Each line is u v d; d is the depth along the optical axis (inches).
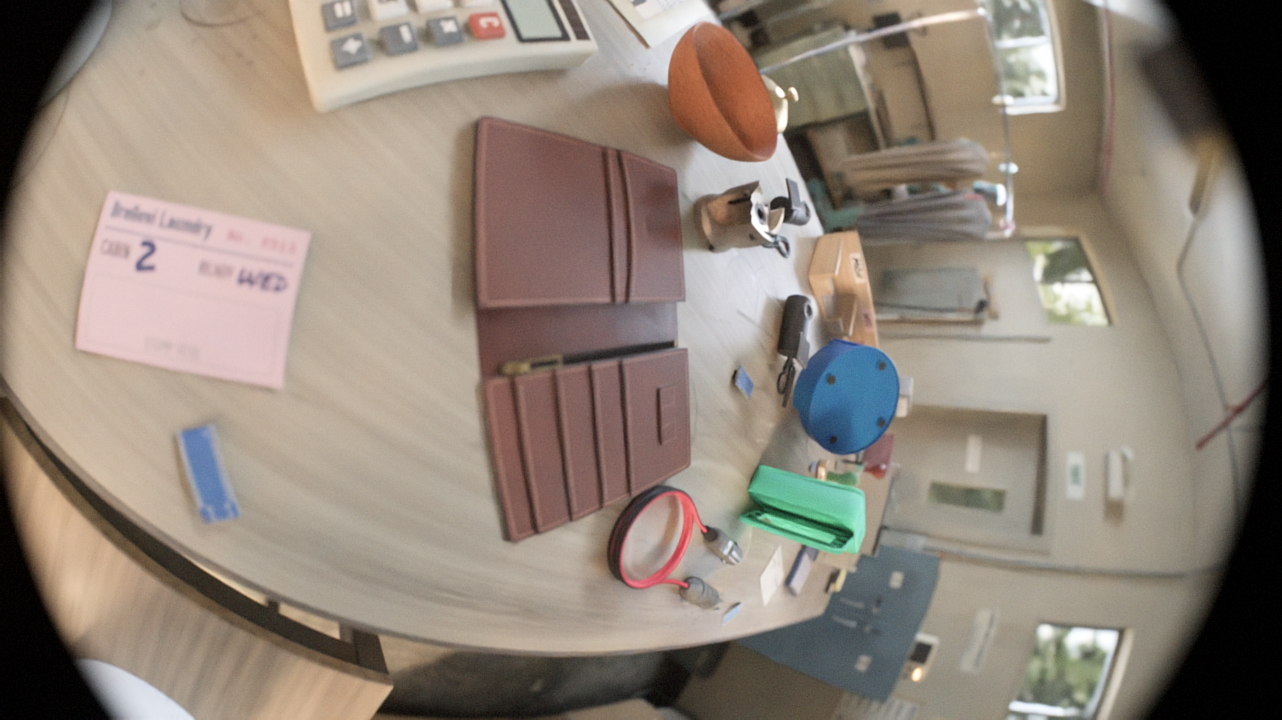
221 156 2.51
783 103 11.07
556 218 6.59
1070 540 31.14
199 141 2.16
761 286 13.04
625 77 7.93
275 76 2.78
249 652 3.66
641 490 8.31
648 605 9.22
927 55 66.80
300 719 3.86
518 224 6.04
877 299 106.28
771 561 15.83
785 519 12.54
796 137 117.33
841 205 123.76
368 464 4.50
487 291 5.72
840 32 65.58
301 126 3.35
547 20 5.18
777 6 80.75
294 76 3.02
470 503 5.71
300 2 2.32
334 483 4.09
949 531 54.64
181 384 2.41
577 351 7.31
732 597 13.23
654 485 8.63
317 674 4.89
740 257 11.87
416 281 5.05
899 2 57.49
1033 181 71.70
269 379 3.41
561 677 48.03
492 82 5.53
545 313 6.76
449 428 5.50
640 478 8.26
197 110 1.97
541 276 6.44
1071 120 44.03
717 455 11.23
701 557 11.04
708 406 10.70
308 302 3.86
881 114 95.67
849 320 18.96
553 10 5.22
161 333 2.14
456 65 4.44
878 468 21.22
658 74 8.82
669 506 9.61
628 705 53.70
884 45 69.08
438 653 33.79
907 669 37.31
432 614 4.96
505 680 40.33
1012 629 30.68
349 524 4.18
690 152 9.86
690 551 10.53
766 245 13.09
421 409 5.16
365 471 4.46
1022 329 63.89
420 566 4.94
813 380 14.22
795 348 13.26
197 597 3.20
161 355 2.15
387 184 4.54
